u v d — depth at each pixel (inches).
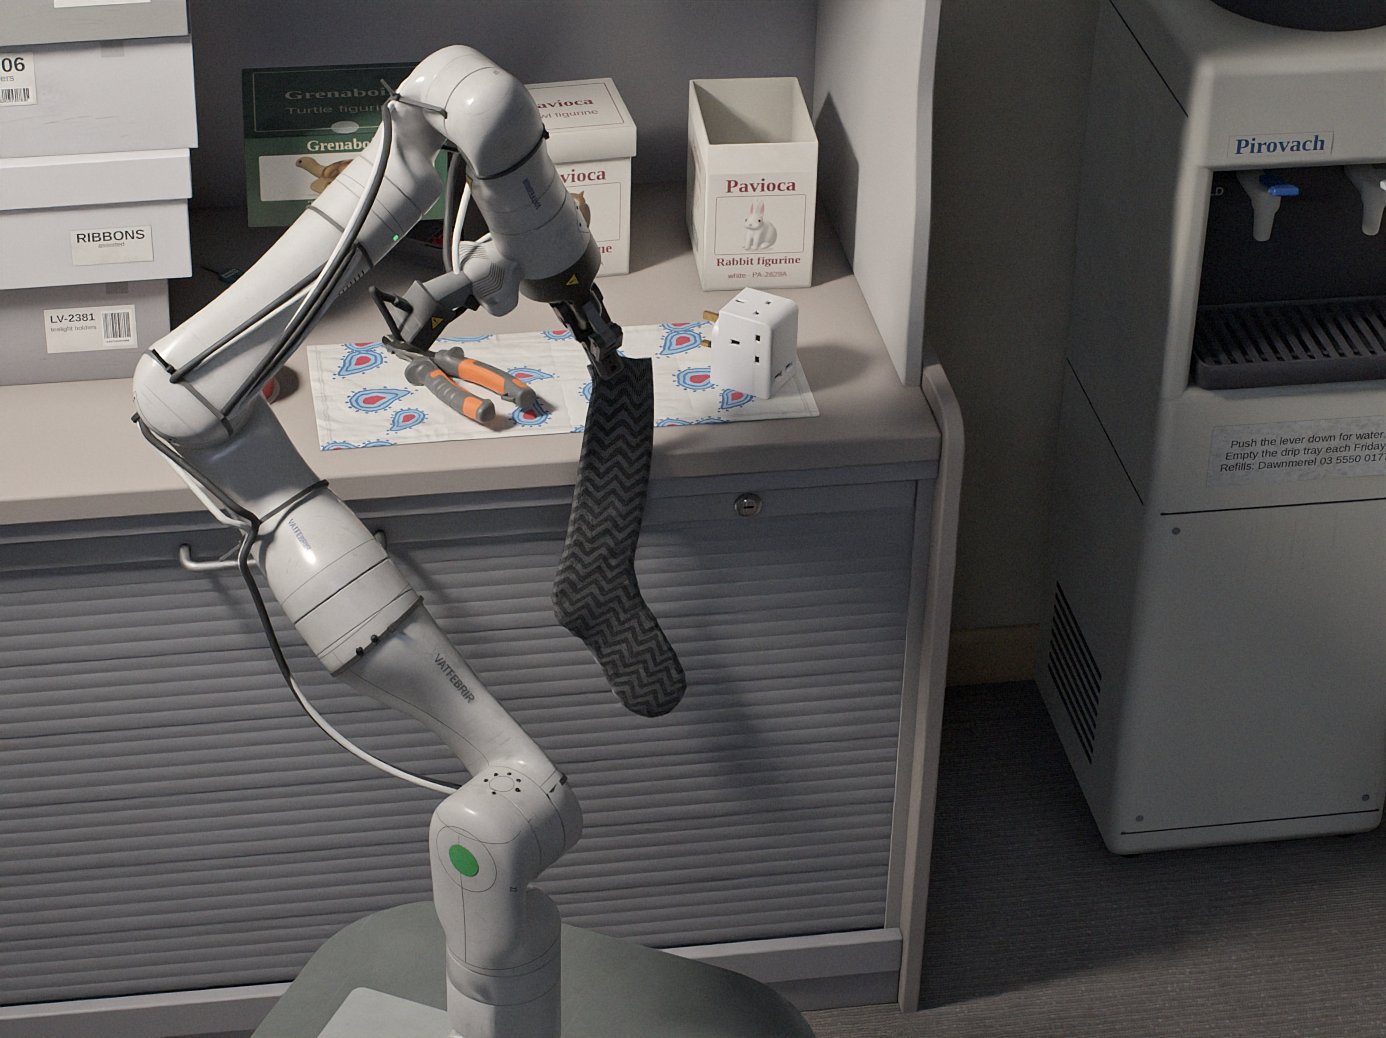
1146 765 133.47
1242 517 127.31
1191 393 123.86
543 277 104.92
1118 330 128.72
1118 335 128.77
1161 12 120.41
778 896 126.11
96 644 114.27
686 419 114.58
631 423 111.71
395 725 118.45
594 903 124.74
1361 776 135.83
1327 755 134.86
